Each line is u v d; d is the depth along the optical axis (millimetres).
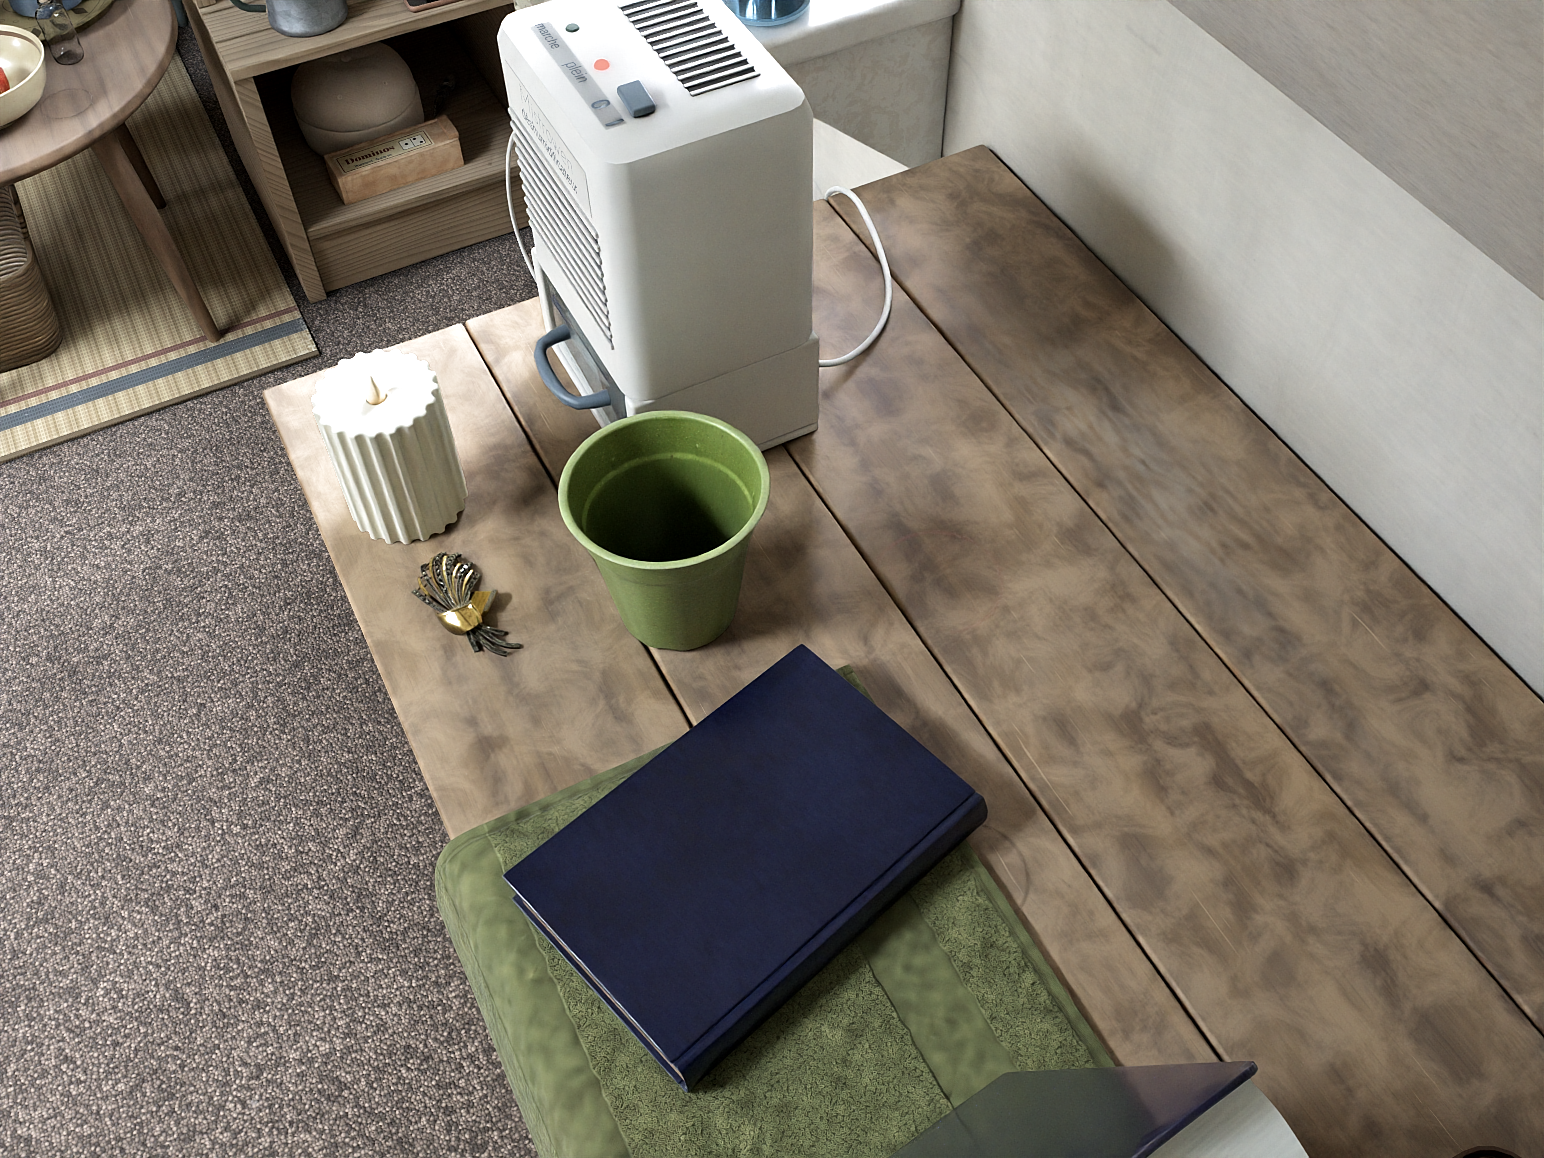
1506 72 463
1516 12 407
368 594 916
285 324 2302
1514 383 790
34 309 2184
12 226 2312
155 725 1858
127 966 1662
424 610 908
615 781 826
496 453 987
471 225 2386
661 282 826
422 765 841
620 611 871
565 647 889
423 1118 1552
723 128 776
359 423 869
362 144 2292
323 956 1665
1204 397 1007
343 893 1712
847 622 896
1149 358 1031
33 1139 1546
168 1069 1589
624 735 850
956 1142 627
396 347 1052
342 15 2061
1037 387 1016
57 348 2269
